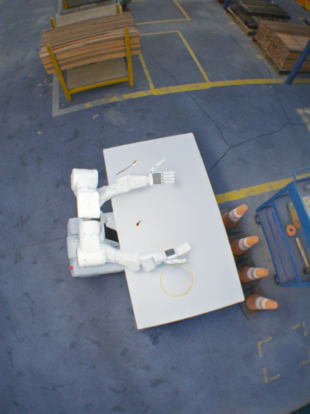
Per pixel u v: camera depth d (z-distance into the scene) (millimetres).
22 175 2527
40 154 2618
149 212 1562
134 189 1614
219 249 1484
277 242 2108
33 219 2356
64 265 2207
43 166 2564
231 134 2726
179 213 1561
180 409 1752
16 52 3377
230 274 1431
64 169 2550
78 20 2642
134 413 1735
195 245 1492
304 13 4222
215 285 1409
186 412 1740
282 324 2017
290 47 2700
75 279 2166
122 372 1880
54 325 2009
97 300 2106
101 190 1481
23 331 1970
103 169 2550
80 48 2235
